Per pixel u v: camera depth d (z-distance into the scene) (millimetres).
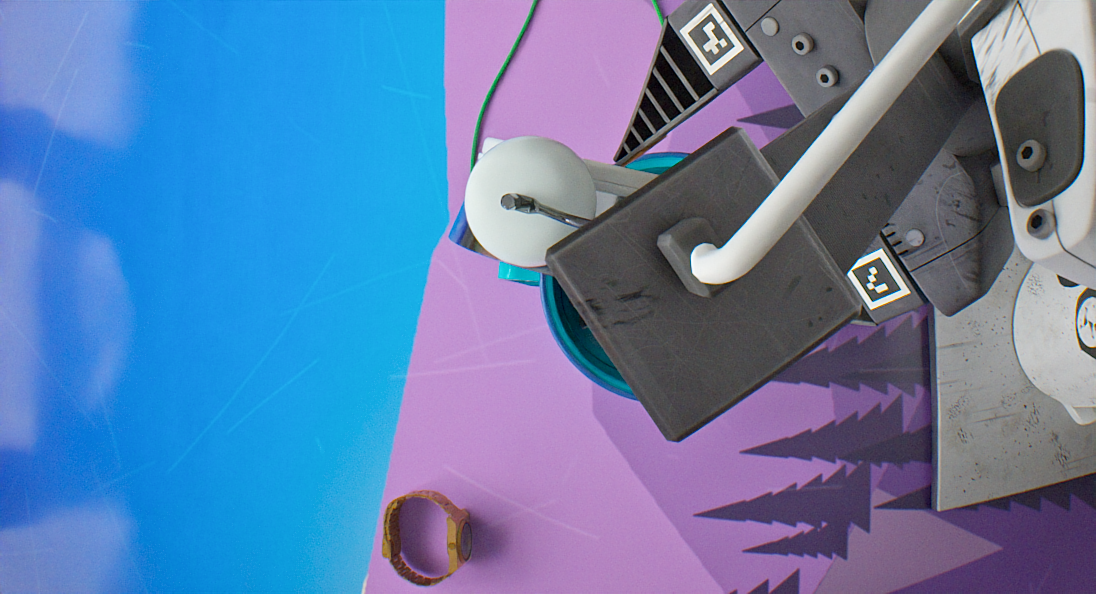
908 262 246
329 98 743
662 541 591
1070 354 534
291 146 730
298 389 655
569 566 589
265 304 682
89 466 634
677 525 595
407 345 664
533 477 618
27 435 645
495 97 733
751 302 146
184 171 728
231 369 664
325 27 767
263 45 765
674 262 140
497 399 643
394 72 747
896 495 584
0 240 714
